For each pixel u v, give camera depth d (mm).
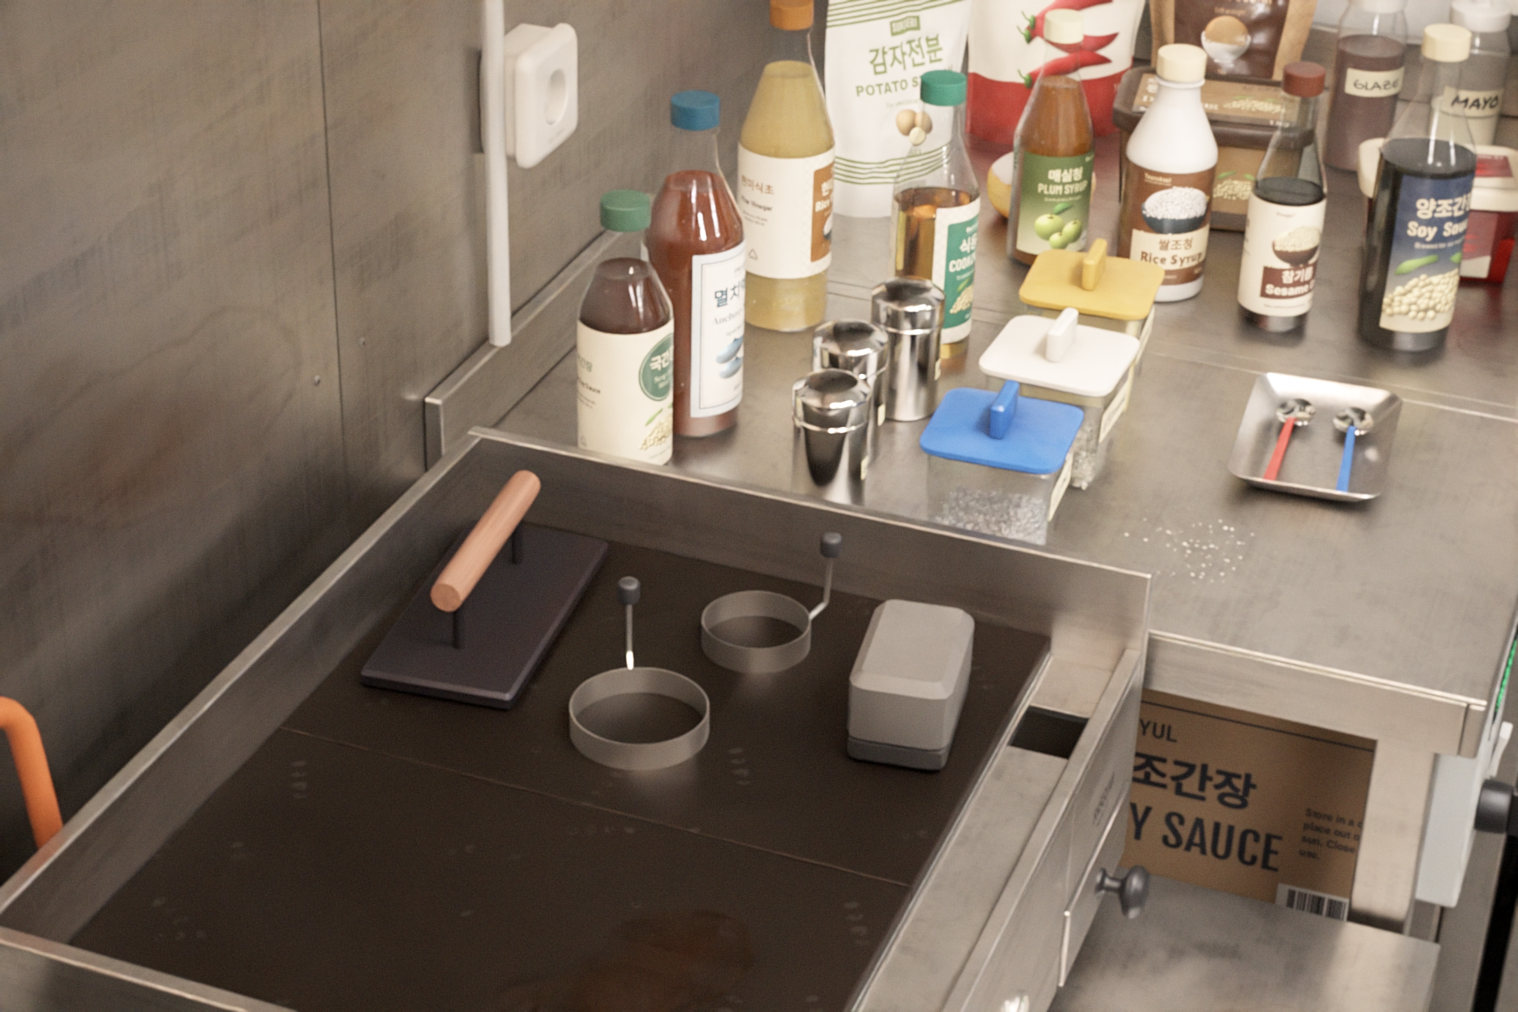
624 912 1545
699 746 1681
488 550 1753
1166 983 1800
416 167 1861
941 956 1544
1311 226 2158
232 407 1690
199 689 1723
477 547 1748
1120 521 1937
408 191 1857
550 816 1621
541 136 1943
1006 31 2483
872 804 1639
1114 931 1845
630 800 1637
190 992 1385
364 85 1767
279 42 1654
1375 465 2000
